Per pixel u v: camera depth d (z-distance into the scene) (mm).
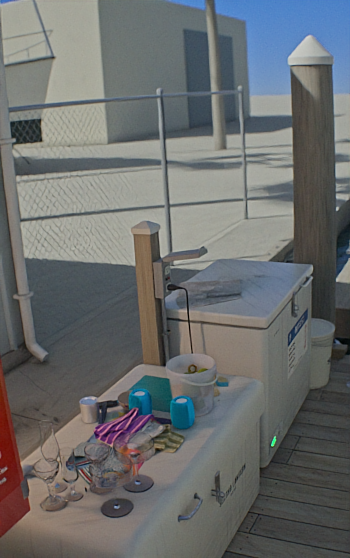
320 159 4055
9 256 4312
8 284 4325
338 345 4263
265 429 2910
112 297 5635
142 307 2870
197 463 2078
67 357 4546
